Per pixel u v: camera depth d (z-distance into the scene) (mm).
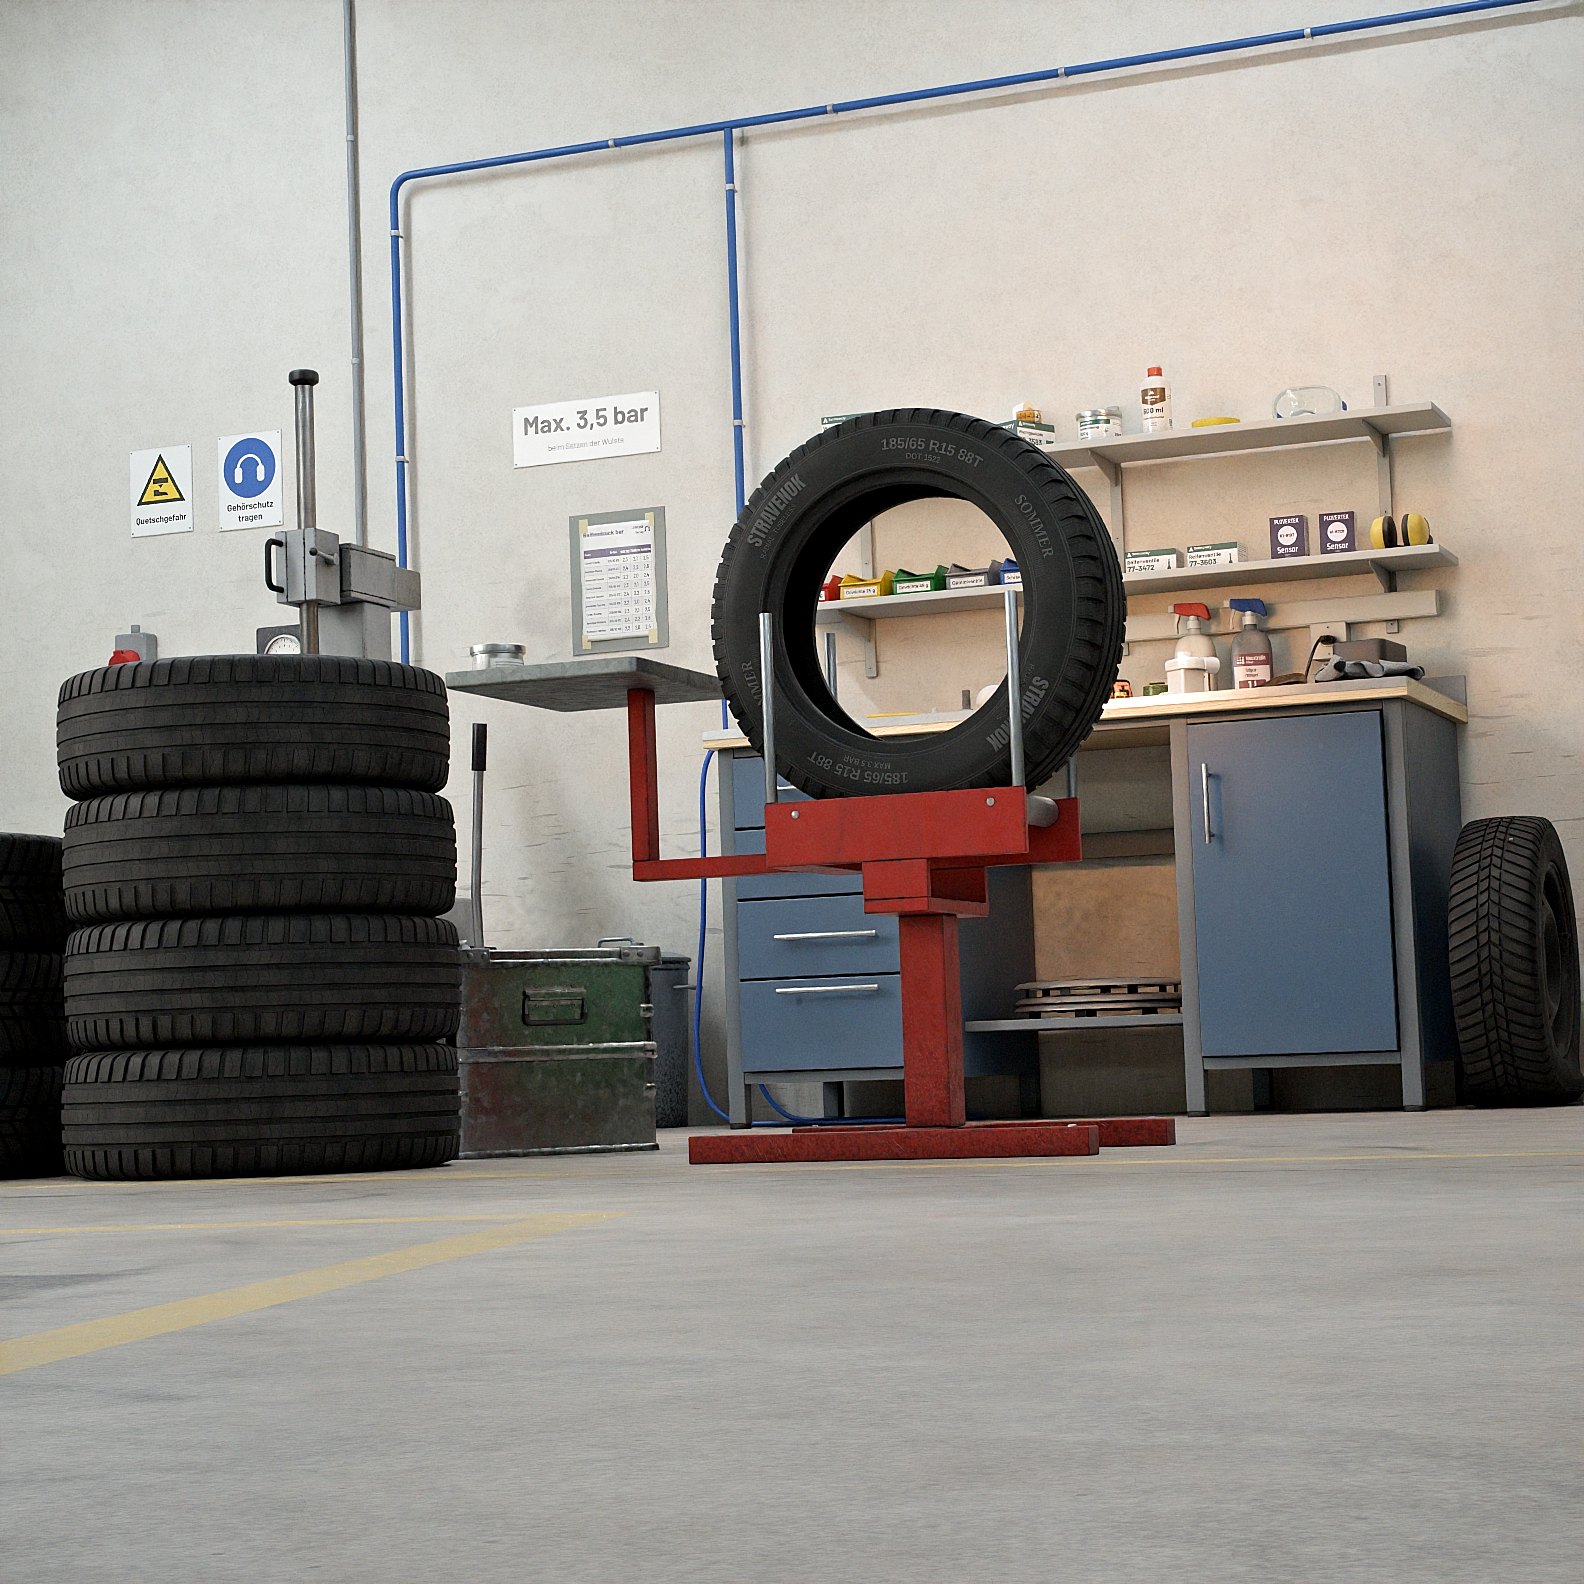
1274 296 7439
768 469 7905
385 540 8311
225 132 8590
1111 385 7577
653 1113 5451
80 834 4810
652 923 7939
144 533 8596
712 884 7884
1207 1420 1155
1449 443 7257
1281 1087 7301
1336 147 7407
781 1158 4489
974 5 7780
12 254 8831
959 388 7725
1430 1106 7062
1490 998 6470
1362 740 6614
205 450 8544
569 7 8212
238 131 8574
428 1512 981
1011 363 7678
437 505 8259
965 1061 7000
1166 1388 1270
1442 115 7317
